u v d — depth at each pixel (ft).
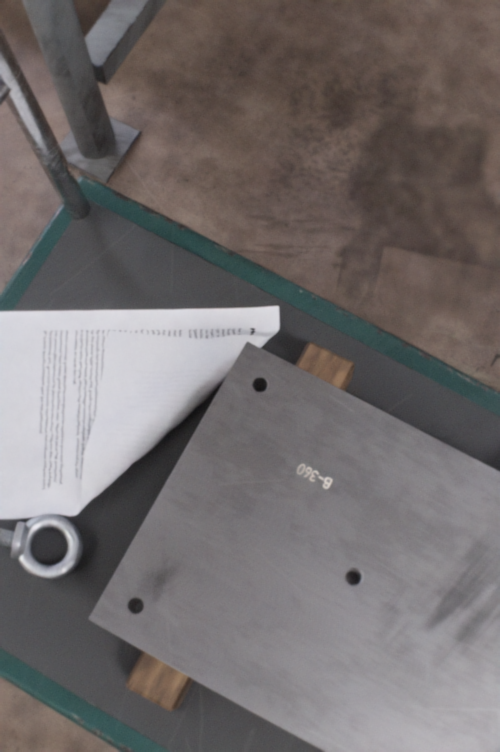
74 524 3.260
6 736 3.618
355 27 4.352
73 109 3.802
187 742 3.073
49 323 3.439
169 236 3.523
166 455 3.312
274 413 3.020
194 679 2.826
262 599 2.879
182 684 2.979
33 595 3.204
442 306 4.006
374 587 2.879
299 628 2.855
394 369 3.367
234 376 3.053
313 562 2.903
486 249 4.064
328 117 4.237
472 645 2.827
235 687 2.816
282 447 2.993
